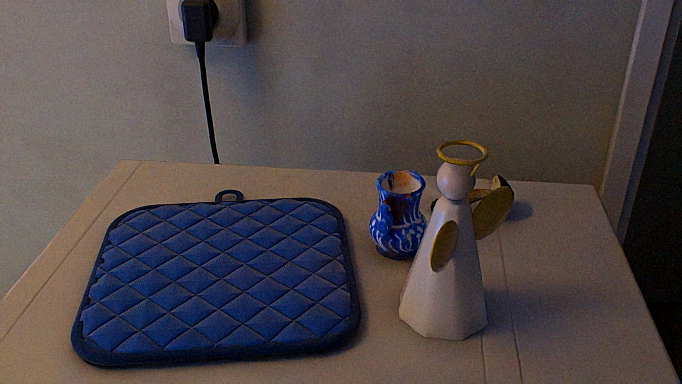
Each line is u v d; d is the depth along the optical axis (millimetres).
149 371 420
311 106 798
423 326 446
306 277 483
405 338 446
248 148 836
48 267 512
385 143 812
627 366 424
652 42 706
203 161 853
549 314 467
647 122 762
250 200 579
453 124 790
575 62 738
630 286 494
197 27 709
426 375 417
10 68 816
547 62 741
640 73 724
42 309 470
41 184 898
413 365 424
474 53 745
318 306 456
